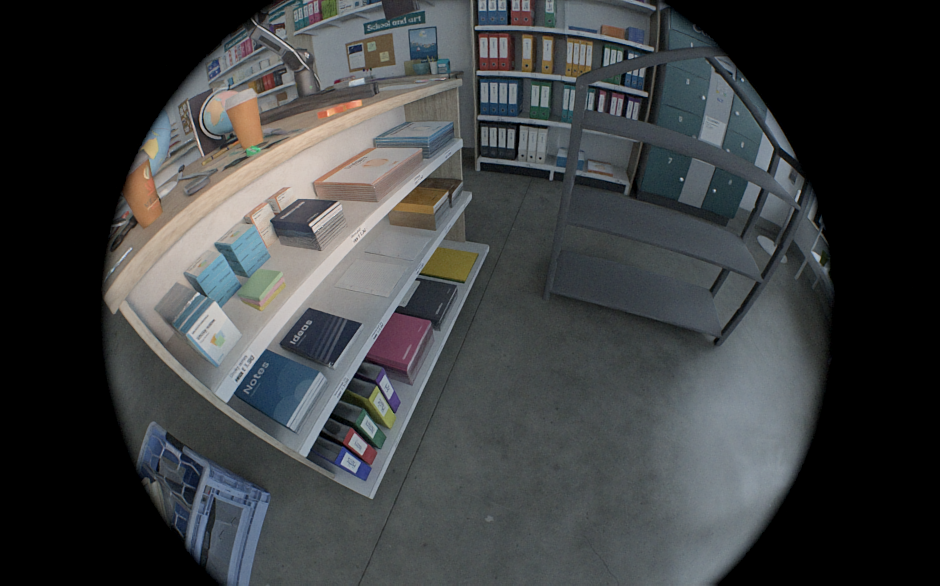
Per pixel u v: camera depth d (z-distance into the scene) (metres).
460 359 1.233
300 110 0.686
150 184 0.248
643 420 1.002
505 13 1.495
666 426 0.972
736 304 1.388
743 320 1.301
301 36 1.978
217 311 0.396
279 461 0.925
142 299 0.373
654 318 1.261
